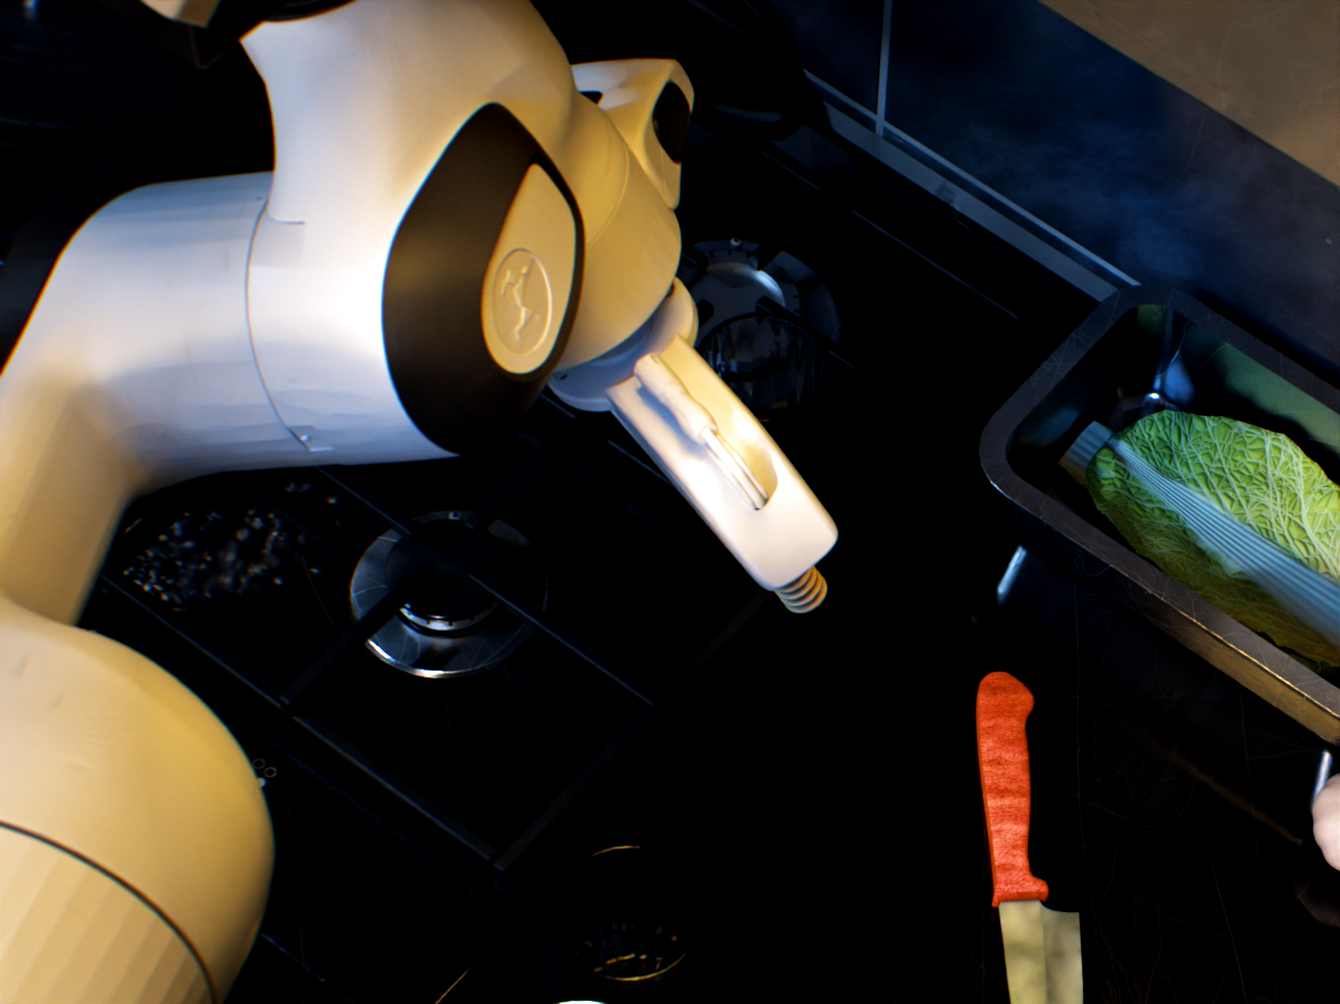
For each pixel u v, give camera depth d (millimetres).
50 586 877
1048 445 1494
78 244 920
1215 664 1455
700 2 1621
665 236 1033
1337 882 1410
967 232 1588
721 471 1031
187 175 1345
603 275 1007
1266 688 1439
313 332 888
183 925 740
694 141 1587
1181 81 888
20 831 721
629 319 1026
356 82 895
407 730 1382
